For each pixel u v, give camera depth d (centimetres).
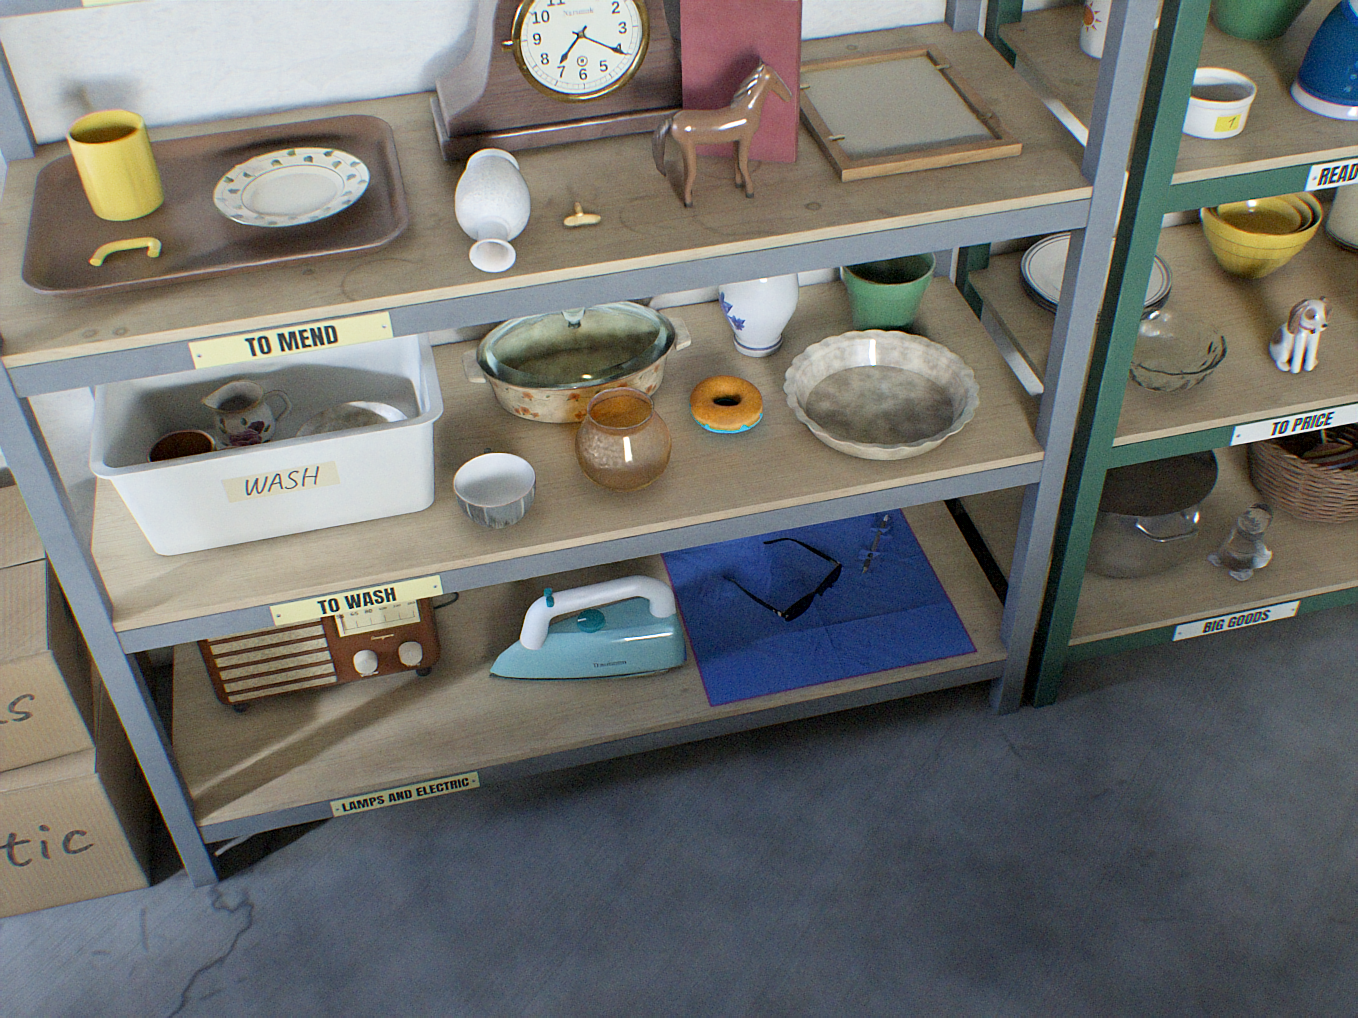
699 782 214.4
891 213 158.6
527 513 181.2
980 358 201.9
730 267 156.9
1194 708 221.9
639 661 209.3
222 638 197.7
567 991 190.3
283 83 178.5
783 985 190.1
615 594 204.7
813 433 190.1
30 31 167.6
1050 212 162.1
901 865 202.9
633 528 178.9
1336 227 218.7
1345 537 228.2
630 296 156.3
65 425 202.7
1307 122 170.7
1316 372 197.5
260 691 205.9
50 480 154.0
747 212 159.6
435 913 199.5
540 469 187.3
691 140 155.0
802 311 211.5
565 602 203.7
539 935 196.5
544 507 181.9
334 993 191.1
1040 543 197.9
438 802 213.1
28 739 184.3
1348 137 167.8
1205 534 229.6
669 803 211.8
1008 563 226.1
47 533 158.3
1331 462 229.6
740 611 220.1
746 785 213.7
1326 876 199.7
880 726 221.1
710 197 162.1
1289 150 166.0
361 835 209.2
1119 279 171.6
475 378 191.3
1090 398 184.7
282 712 208.3
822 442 189.6
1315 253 218.7
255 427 186.3
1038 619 217.3
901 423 191.1
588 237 156.8
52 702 181.7
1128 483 216.7
